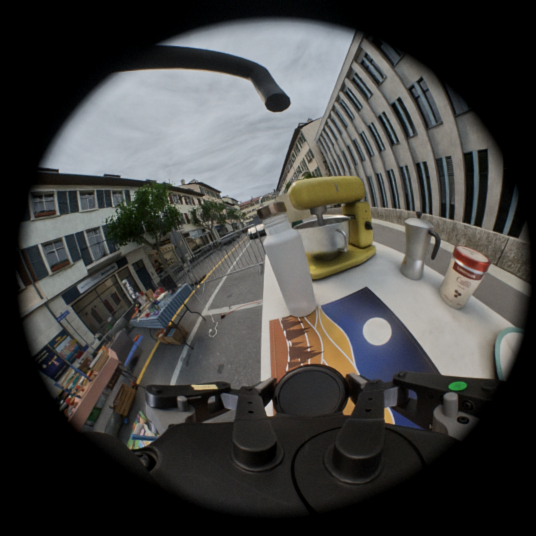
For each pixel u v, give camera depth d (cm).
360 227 30.5
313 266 35.9
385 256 29.6
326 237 28.1
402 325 10.4
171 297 106.9
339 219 36.2
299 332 20.6
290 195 29.8
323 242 29.3
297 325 22.4
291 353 17.0
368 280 25.0
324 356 14.3
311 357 15.0
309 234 30.0
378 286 21.6
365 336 13.7
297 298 21.4
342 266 31.4
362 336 14.0
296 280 19.7
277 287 38.3
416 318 9.0
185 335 132.4
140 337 135.9
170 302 96.0
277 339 20.7
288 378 6.3
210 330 136.0
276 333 22.2
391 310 14.4
